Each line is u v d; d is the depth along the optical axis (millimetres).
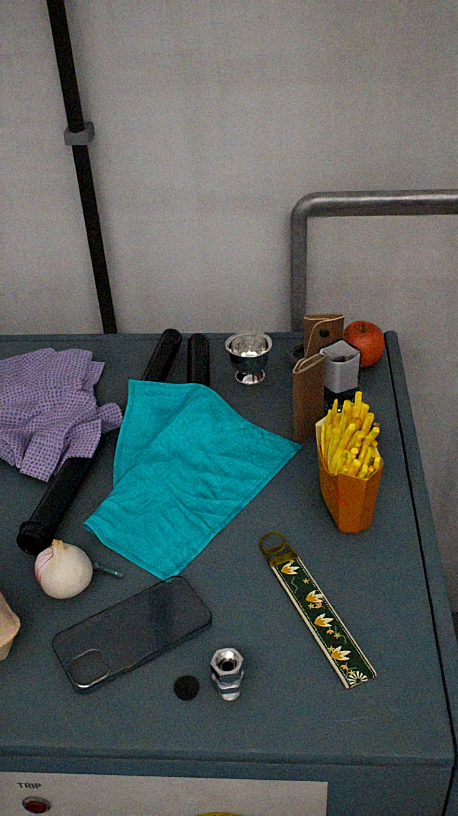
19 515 942
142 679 761
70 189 1171
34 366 1171
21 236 1223
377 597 824
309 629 797
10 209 1196
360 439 834
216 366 1163
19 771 742
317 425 898
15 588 856
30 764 732
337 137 1102
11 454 1005
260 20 1016
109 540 900
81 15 1024
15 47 1053
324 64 1044
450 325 1278
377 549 875
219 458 1001
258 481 966
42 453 992
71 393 1046
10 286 1279
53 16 984
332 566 859
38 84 1081
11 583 861
